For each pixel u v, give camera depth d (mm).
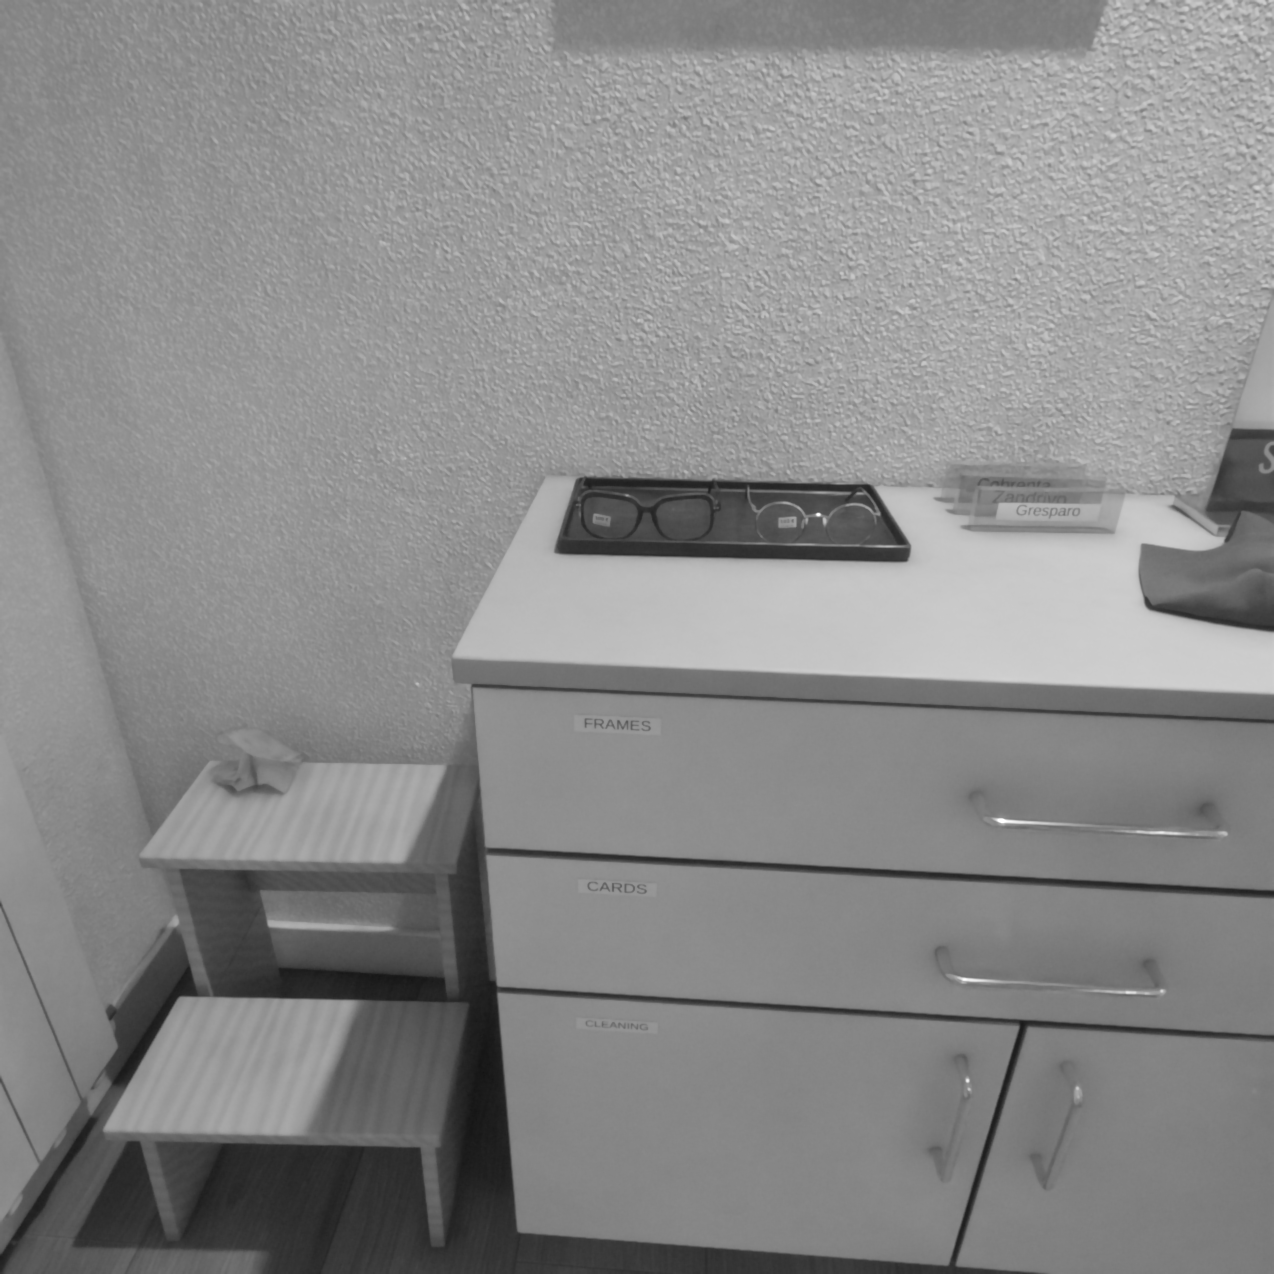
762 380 1043
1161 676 683
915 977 830
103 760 1299
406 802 1181
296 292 1033
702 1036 885
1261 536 867
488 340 1044
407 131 951
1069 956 806
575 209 975
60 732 1207
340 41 918
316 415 1098
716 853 779
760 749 727
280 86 940
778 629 745
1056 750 709
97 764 1286
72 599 1220
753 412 1061
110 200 1002
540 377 1059
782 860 778
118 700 1311
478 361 1055
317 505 1151
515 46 910
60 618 1198
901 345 1016
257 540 1179
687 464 1095
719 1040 885
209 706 1305
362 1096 1062
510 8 896
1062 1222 980
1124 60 882
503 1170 1221
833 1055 884
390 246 1004
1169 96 893
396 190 978
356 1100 1057
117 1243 1133
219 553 1191
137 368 1086
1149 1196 950
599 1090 932
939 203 949
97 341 1074
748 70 906
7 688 1109
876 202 952
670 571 849
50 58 943
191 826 1133
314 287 1030
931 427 1055
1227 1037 840
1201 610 765
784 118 923
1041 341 1004
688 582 827
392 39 914
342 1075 1086
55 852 1207
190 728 1325
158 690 1298
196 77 942
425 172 968
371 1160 1231
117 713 1321
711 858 782
